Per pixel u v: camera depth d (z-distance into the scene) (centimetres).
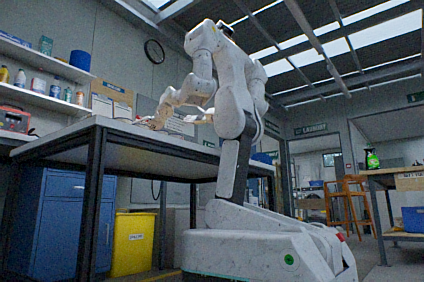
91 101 252.6
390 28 385.0
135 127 96.0
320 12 352.9
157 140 104.4
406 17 364.3
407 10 319.6
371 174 240.0
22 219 166.6
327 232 101.0
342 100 593.1
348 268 98.1
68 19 251.0
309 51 441.0
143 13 332.1
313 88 547.4
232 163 122.1
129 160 142.8
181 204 330.7
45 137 106.4
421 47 415.8
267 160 460.1
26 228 160.5
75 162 146.3
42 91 207.1
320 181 892.6
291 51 403.2
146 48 321.0
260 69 150.7
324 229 106.5
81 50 235.5
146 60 323.1
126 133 93.7
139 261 210.8
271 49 434.0
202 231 102.7
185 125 358.6
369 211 436.7
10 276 103.6
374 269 209.0
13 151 127.1
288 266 78.2
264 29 372.3
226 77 134.2
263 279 82.1
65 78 239.5
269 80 539.3
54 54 235.1
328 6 344.1
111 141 91.2
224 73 135.6
